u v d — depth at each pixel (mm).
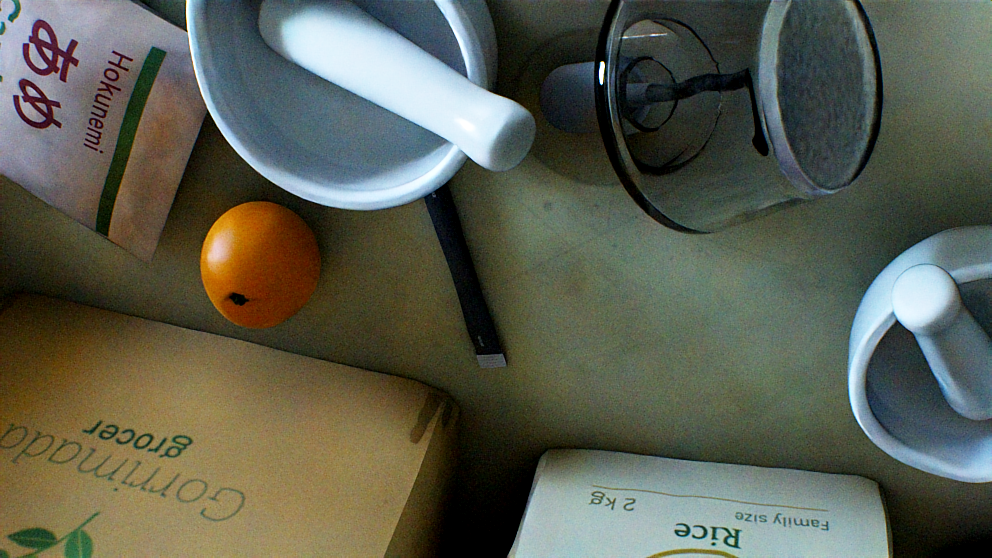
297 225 366
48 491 356
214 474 375
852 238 336
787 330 368
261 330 434
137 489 363
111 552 338
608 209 353
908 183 317
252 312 359
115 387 406
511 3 311
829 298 354
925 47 286
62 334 432
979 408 316
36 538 338
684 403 404
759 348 377
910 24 283
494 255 378
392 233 382
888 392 344
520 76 327
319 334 427
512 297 389
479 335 396
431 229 377
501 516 479
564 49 317
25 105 338
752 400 394
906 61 291
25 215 424
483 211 366
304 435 396
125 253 424
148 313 445
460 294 386
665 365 393
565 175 348
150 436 386
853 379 313
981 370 293
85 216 376
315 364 431
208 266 355
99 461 372
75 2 315
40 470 364
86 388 404
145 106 335
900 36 286
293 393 414
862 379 312
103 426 388
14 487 356
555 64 321
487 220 368
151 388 408
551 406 422
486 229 371
